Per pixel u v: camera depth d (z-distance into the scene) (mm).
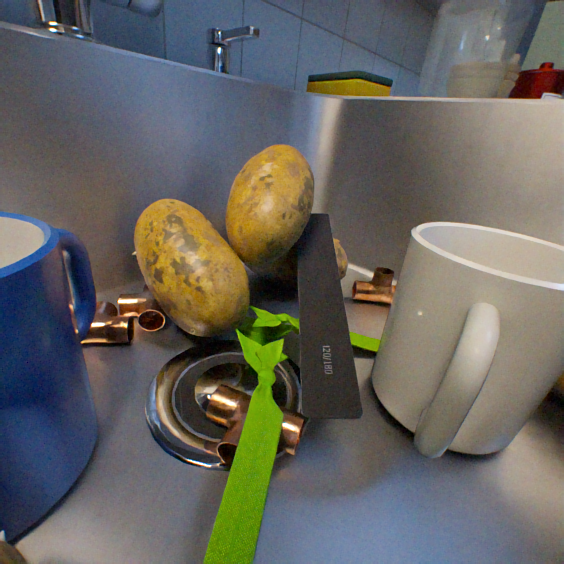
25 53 171
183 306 181
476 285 115
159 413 153
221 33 299
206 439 144
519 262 166
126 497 119
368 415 166
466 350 96
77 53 186
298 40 422
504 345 117
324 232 246
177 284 179
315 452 144
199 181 272
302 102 320
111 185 224
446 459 147
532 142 224
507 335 115
